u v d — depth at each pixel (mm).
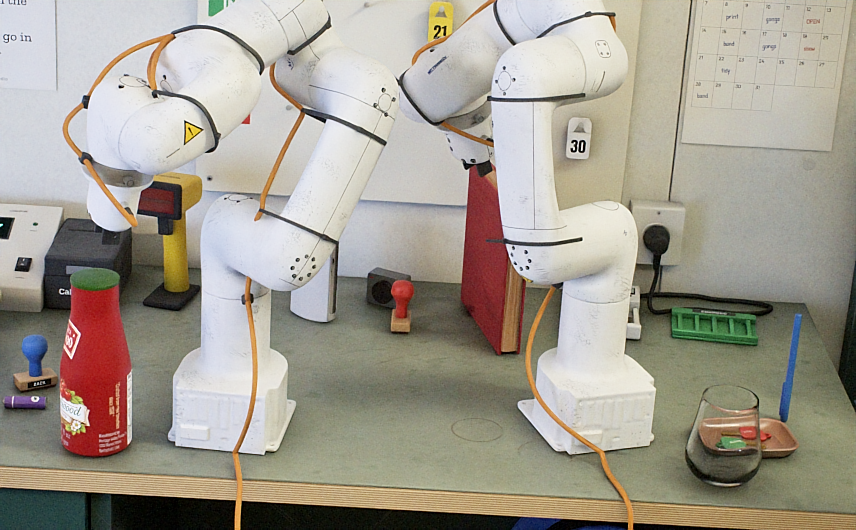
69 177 2561
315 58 2011
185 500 2710
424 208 2573
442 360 2357
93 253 2423
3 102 2521
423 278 2612
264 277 1978
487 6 2280
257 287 2064
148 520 2401
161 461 2058
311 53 2016
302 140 2524
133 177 1924
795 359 2212
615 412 2126
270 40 1963
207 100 1883
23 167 2556
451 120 2263
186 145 1886
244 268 2001
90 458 2054
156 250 2600
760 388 2334
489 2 2273
